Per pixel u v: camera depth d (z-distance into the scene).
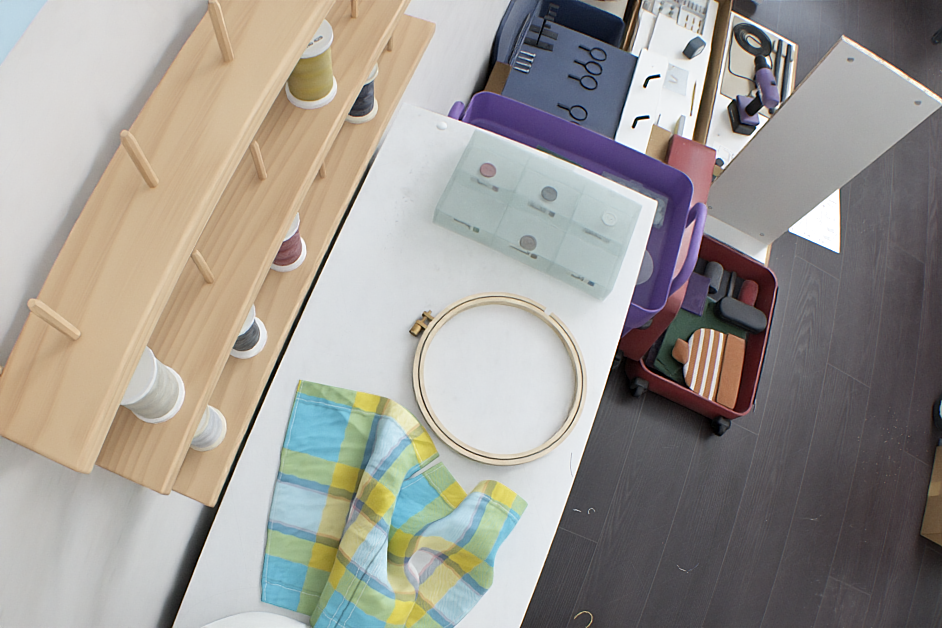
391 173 0.620
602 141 0.941
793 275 1.716
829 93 1.094
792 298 1.707
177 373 0.311
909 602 1.598
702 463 1.646
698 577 1.610
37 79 0.178
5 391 0.213
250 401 0.406
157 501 0.471
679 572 1.612
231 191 0.323
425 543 0.542
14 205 0.198
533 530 0.578
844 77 1.033
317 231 0.420
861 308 1.707
